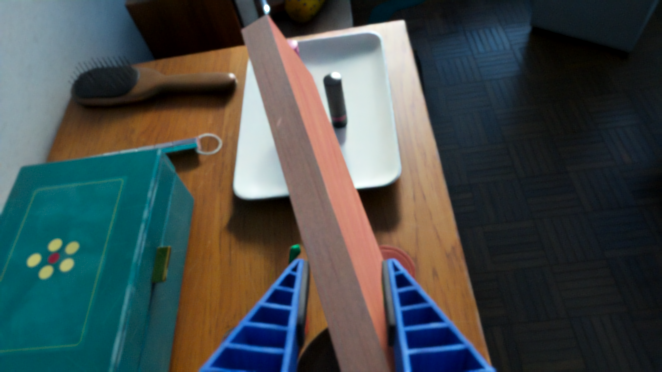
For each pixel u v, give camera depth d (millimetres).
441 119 1640
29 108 568
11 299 346
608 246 1287
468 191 1456
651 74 1619
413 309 141
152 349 360
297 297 147
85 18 716
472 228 1380
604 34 1650
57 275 353
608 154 1458
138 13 658
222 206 483
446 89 1720
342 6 924
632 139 1477
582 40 1764
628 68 1650
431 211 444
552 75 1683
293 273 159
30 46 584
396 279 158
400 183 467
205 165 519
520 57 1760
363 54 581
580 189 1402
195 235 467
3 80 531
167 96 597
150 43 700
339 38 583
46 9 624
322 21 905
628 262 1254
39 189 407
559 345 1160
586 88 1625
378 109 521
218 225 470
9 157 526
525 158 1495
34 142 570
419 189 460
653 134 1476
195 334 407
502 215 1390
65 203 393
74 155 559
